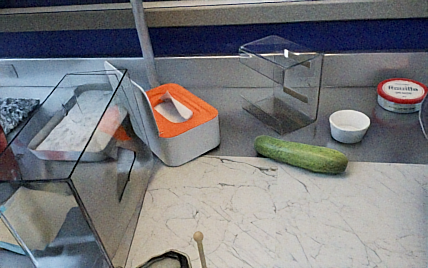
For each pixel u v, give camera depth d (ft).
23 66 3.216
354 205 1.831
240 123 2.528
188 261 1.588
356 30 2.583
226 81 2.933
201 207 1.920
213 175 2.113
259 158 2.196
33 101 3.016
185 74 2.963
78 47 3.086
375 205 1.818
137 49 2.993
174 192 2.032
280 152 2.064
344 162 1.935
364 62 2.634
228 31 2.755
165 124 2.188
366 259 1.582
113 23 2.839
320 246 1.658
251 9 2.578
